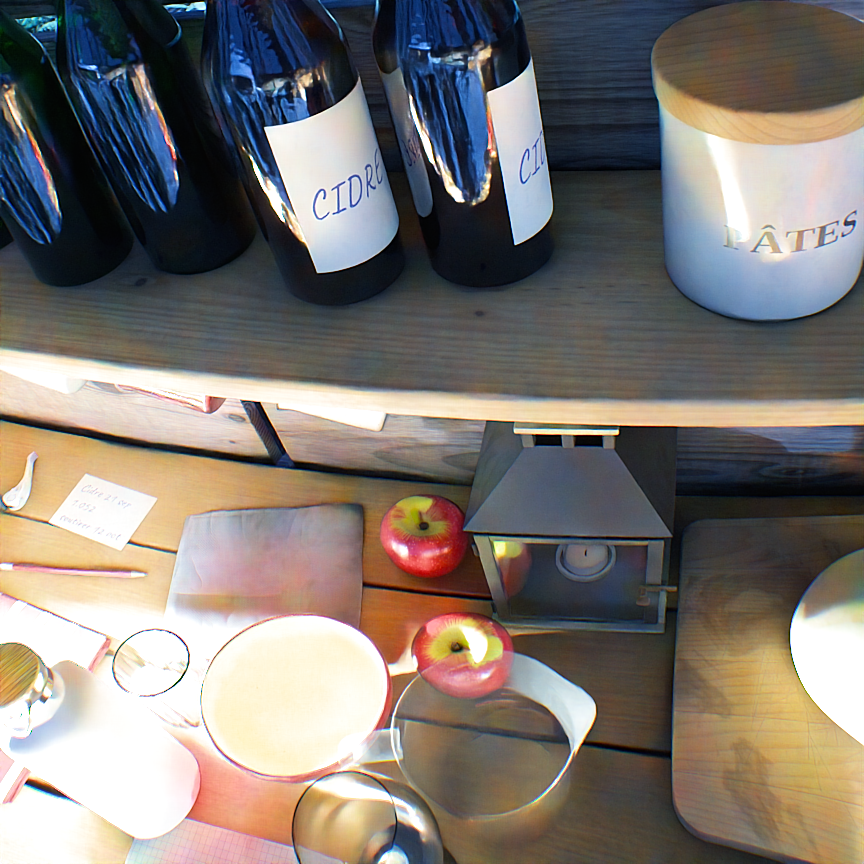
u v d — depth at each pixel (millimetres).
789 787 510
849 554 604
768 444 709
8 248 617
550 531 566
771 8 431
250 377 471
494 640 615
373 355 468
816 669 535
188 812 578
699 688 577
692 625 625
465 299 492
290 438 872
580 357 438
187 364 486
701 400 398
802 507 715
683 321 443
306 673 660
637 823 524
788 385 391
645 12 501
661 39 424
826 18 412
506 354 450
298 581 753
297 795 579
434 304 493
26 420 1016
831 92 358
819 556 648
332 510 815
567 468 565
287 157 441
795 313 421
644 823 524
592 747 574
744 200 388
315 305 511
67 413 970
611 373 425
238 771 601
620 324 452
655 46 420
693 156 397
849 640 529
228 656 642
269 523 819
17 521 865
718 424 403
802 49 392
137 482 895
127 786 518
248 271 548
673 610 665
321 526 799
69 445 956
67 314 542
